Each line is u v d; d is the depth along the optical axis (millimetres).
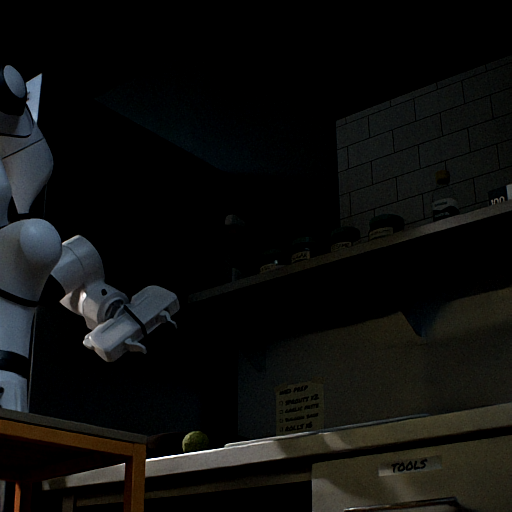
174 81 3225
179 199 2752
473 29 2389
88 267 1872
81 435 1456
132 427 2430
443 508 1415
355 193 2548
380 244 2119
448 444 1436
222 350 2758
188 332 2670
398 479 1484
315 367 2503
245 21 3042
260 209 2787
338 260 2197
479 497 1377
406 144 2464
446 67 2426
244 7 2982
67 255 1852
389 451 1534
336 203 2588
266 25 2965
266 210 2769
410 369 2294
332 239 2364
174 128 3161
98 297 1879
